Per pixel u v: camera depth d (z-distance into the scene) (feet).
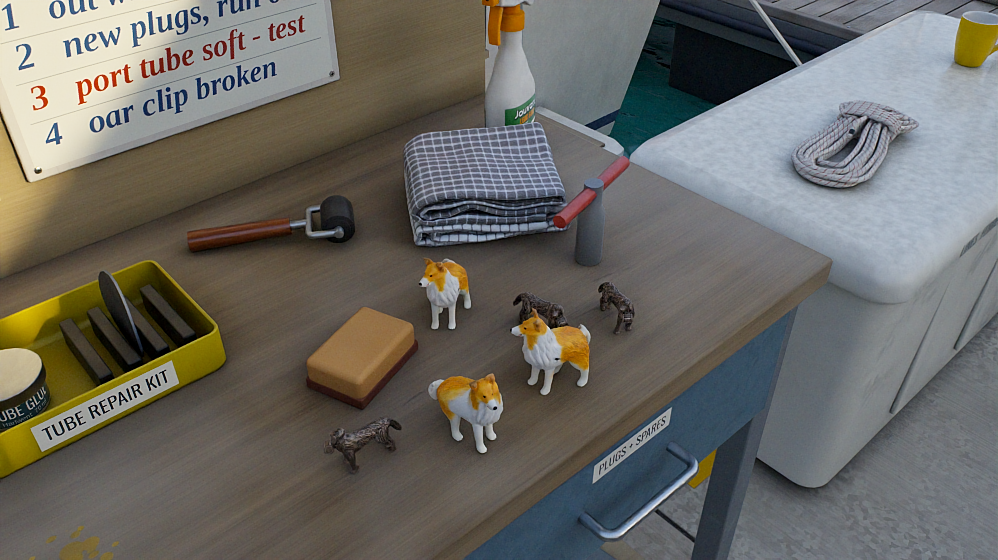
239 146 3.318
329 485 2.193
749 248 3.037
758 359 3.006
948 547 5.306
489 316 2.738
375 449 2.290
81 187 2.962
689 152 5.293
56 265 2.971
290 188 3.382
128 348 2.453
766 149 5.321
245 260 2.990
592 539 2.730
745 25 13.034
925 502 5.585
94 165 2.958
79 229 3.028
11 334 2.543
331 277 2.908
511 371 2.532
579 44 10.887
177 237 3.108
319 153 3.597
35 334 2.595
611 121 12.867
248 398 2.446
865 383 4.915
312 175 3.463
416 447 2.295
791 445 5.445
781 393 5.304
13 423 2.315
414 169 3.074
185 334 2.502
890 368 5.154
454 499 2.156
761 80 13.588
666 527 5.441
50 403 2.413
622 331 2.676
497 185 2.982
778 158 5.228
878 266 4.369
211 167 3.277
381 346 2.457
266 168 3.451
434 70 3.819
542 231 3.102
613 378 2.506
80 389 2.458
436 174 3.021
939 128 5.545
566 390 2.467
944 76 6.206
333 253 3.022
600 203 2.826
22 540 2.059
